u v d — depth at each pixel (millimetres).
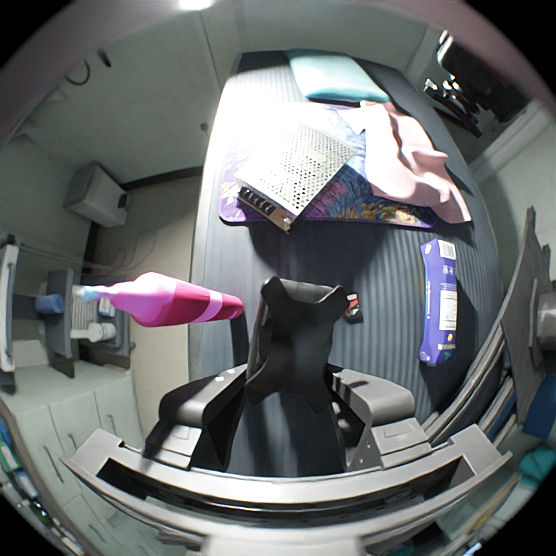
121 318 910
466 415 177
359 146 260
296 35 337
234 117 284
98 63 261
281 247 241
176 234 1146
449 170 251
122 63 322
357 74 280
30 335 574
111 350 899
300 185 211
